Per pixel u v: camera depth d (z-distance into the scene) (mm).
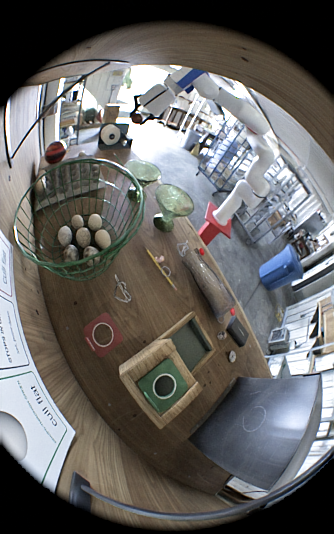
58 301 274
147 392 204
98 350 277
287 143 2463
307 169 2544
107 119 1850
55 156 347
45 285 268
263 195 571
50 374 137
